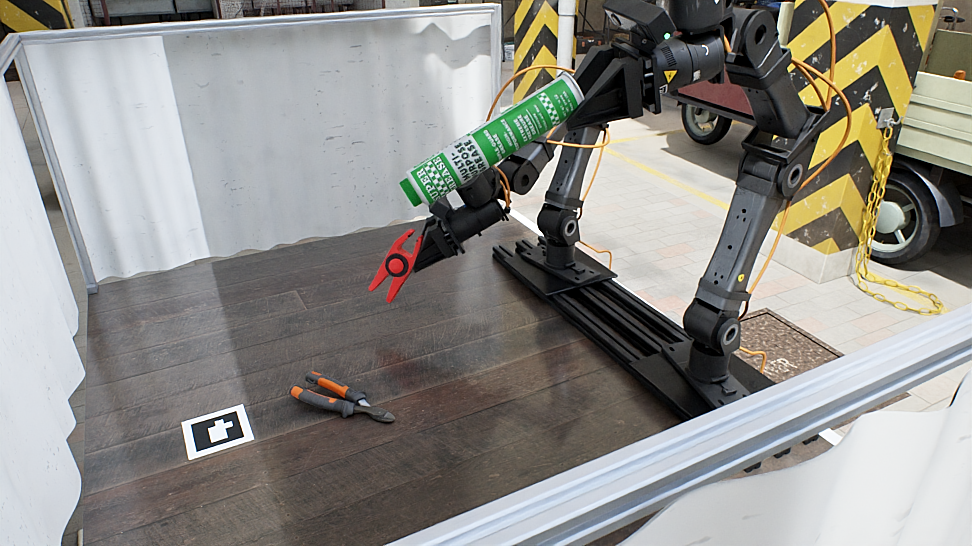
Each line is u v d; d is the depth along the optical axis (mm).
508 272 1561
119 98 1384
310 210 1703
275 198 1642
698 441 273
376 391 1167
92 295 1463
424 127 1741
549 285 1432
